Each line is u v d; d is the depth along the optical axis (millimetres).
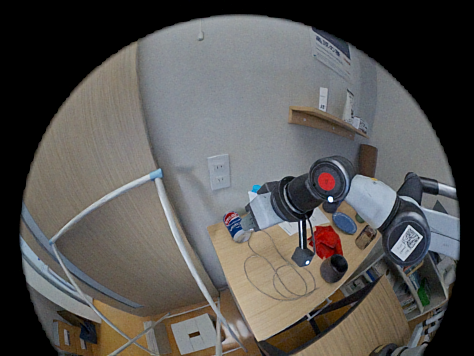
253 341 832
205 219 524
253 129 337
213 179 412
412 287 301
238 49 106
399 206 55
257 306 317
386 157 471
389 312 187
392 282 539
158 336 701
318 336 236
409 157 269
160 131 238
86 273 322
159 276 575
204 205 476
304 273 372
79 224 213
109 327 719
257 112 295
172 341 796
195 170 369
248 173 455
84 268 304
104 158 172
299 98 276
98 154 154
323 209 581
